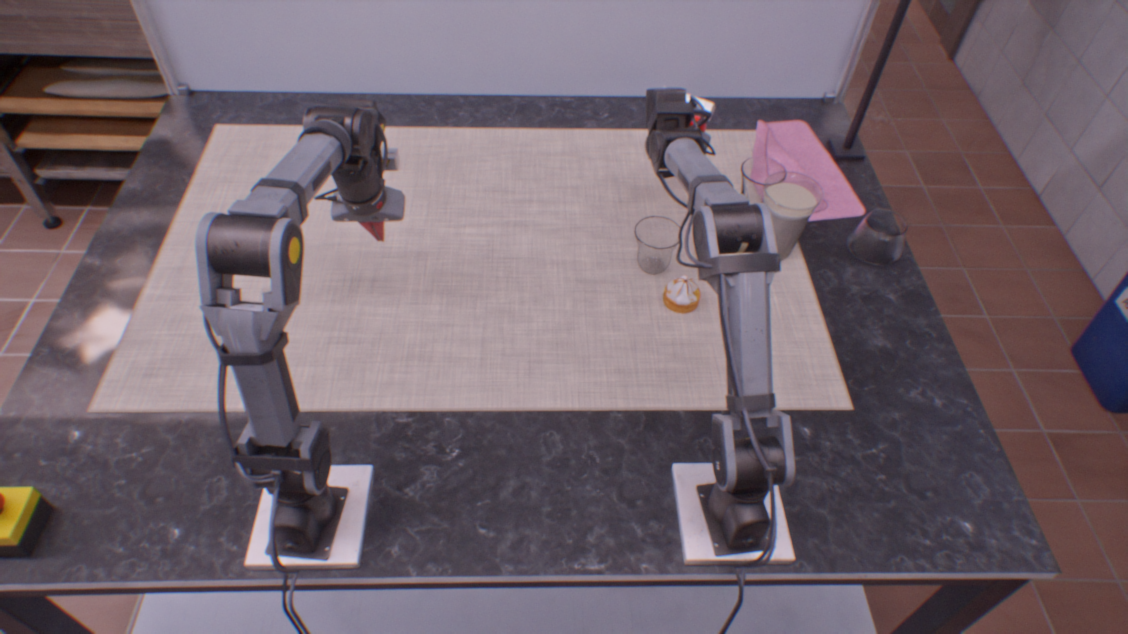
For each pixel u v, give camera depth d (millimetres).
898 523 1023
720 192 957
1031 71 2765
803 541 1003
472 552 980
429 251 1331
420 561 971
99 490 1024
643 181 1471
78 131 2306
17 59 2338
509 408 1123
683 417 1123
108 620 1686
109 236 1335
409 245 1340
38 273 2346
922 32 3437
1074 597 1779
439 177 1462
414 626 1462
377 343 1196
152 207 1386
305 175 819
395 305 1248
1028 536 1017
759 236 911
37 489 1022
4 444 1065
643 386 1156
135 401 1114
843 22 1540
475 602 1494
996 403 2128
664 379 1165
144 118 2357
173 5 1484
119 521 996
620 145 1543
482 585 1009
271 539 848
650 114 1202
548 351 1195
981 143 2908
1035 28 2750
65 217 2510
